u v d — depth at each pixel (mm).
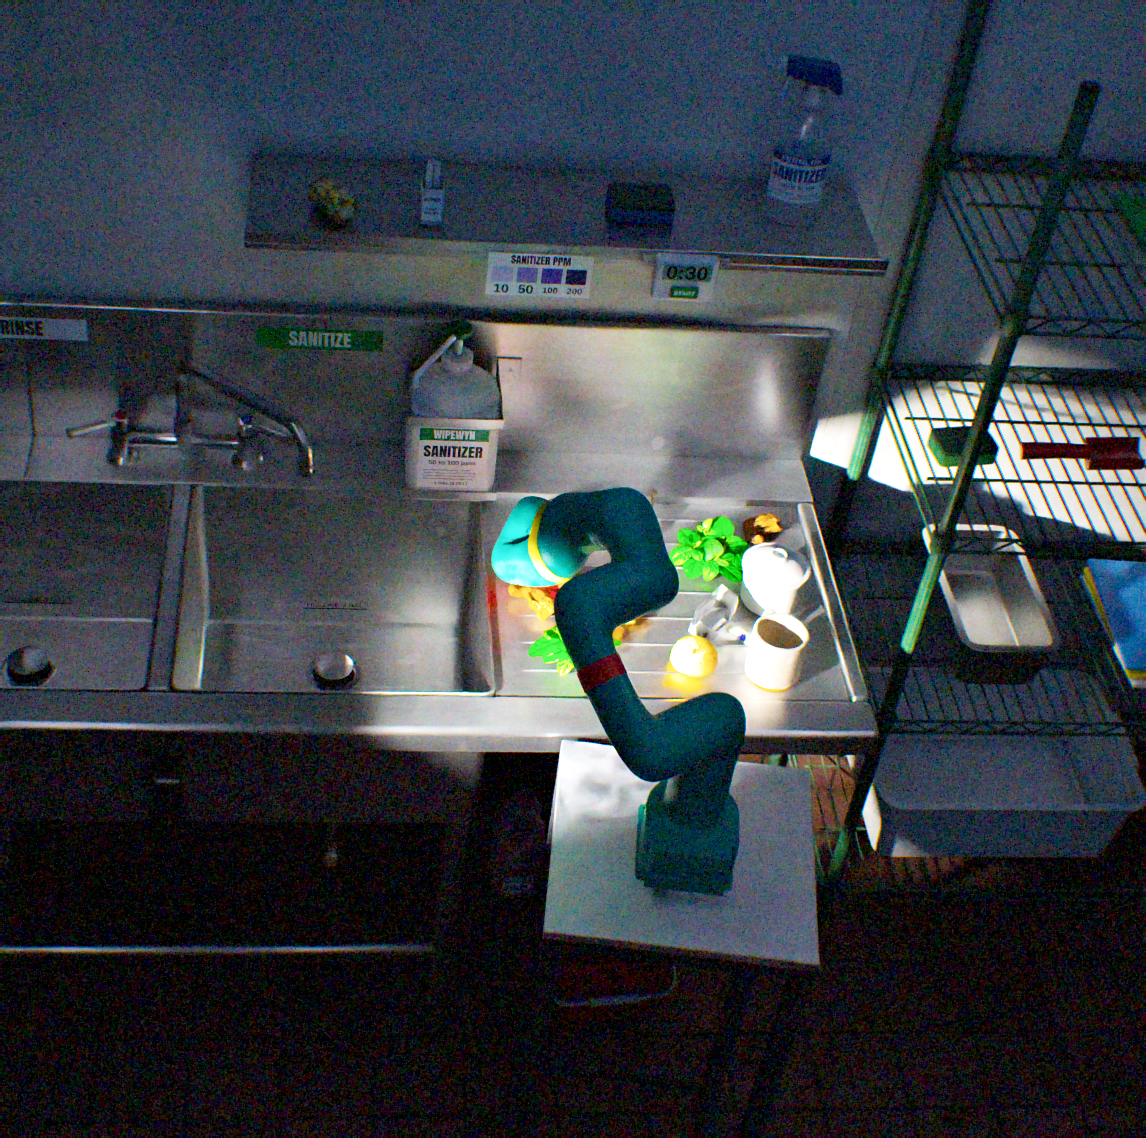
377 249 2501
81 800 2696
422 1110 3083
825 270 2583
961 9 2603
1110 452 2845
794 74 2522
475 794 2762
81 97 2586
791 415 3046
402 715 2554
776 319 2942
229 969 3260
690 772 2266
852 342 2983
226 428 2969
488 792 3646
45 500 2889
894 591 3380
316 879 3435
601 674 2179
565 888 2337
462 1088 3124
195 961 3266
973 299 2947
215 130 2637
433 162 2513
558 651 2668
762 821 2459
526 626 2741
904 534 3285
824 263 2575
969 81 2681
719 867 2317
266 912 3364
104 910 3330
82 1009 3166
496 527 2911
